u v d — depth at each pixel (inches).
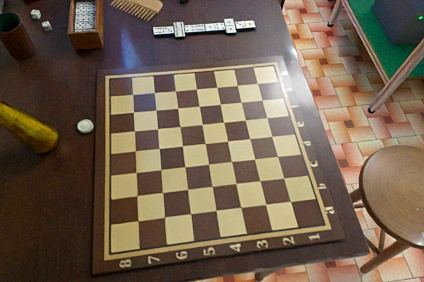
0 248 22.32
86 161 25.68
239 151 26.37
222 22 33.83
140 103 28.27
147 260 22.09
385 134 62.56
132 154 25.86
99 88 28.86
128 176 24.95
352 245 23.34
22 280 21.42
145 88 29.08
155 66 30.35
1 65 29.95
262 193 24.70
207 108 28.30
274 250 22.96
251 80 30.00
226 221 23.56
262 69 30.68
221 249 22.61
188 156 25.97
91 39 30.38
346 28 76.20
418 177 38.35
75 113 27.78
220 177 25.19
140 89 29.00
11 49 29.10
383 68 59.01
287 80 30.14
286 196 24.67
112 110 27.80
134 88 29.02
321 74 69.20
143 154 25.90
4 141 26.24
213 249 22.59
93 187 24.67
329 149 27.05
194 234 23.03
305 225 23.66
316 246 23.21
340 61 71.18
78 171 25.25
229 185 24.90
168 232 23.02
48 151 25.97
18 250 22.30
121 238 22.72
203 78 29.90
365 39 63.10
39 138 24.05
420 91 67.98
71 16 30.57
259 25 33.82
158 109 28.05
